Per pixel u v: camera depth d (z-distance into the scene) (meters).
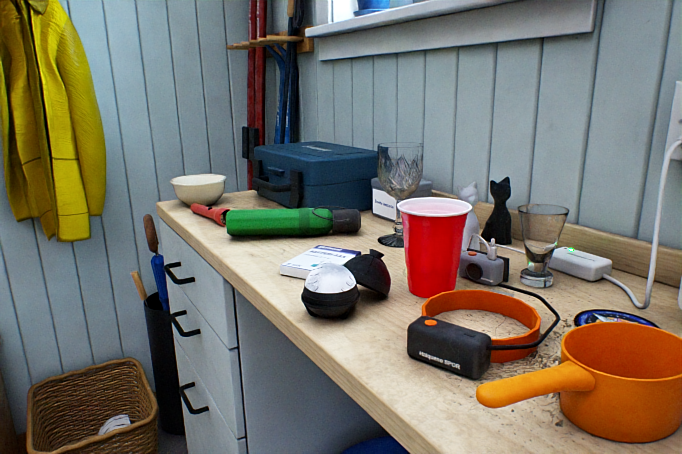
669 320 0.576
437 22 0.967
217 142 1.778
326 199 1.042
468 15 0.898
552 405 0.428
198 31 1.663
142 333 1.792
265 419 0.941
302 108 1.534
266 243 0.886
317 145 1.247
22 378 1.617
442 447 0.381
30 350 1.610
